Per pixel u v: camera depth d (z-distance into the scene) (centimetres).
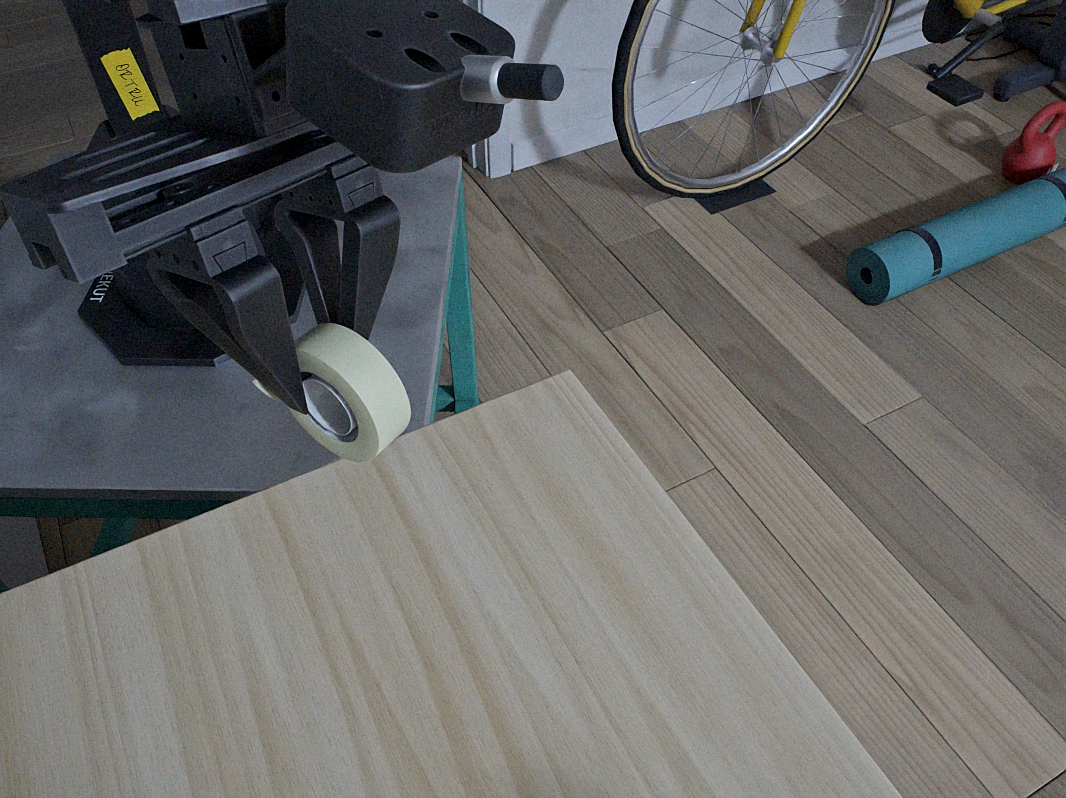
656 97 208.2
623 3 186.0
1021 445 148.0
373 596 46.7
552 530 49.4
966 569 132.2
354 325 33.9
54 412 74.5
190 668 44.0
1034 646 123.9
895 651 123.4
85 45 61.6
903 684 120.2
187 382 76.8
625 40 153.4
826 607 128.0
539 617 45.9
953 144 208.6
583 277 176.6
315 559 48.2
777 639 45.1
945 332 166.1
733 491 141.7
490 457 52.9
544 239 184.6
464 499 50.8
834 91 190.6
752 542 135.3
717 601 46.5
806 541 135.4
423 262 87.7
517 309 170.3
